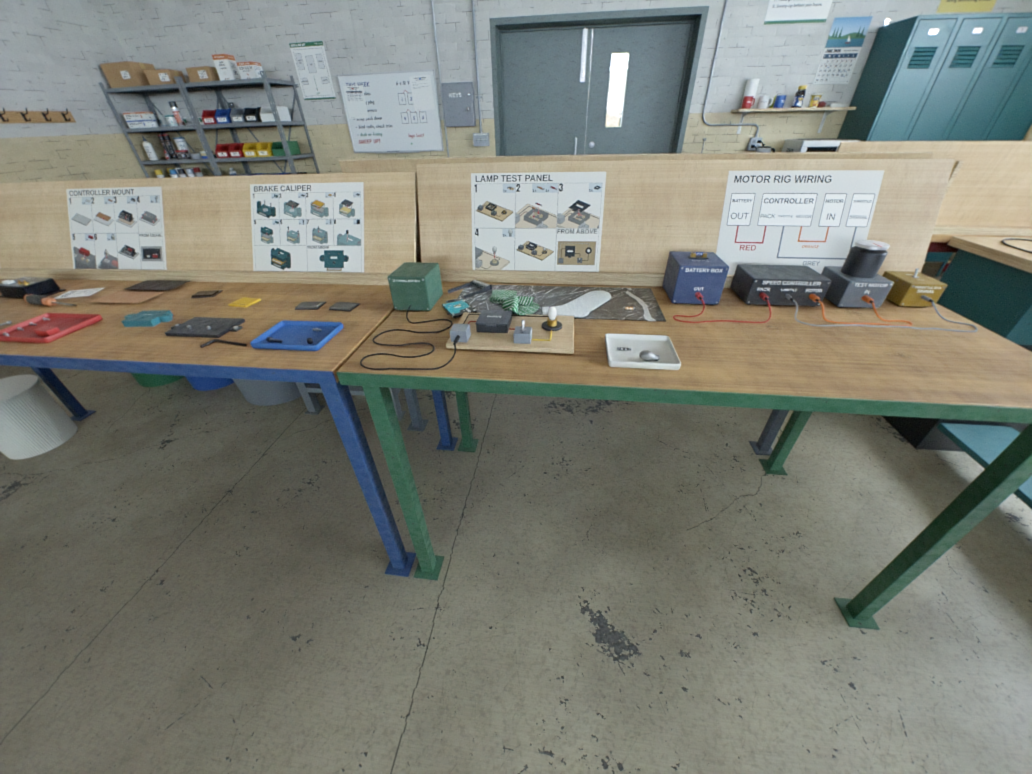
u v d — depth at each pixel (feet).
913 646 3.664
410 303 3.457
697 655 3.670
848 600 4.025
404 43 11.556
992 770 2.928
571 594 4.186
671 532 4.786
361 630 3.930
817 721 3.228
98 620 4.045
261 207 4.199
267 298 3.889
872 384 2.394
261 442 6.355
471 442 6.072
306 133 13.313
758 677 3.506
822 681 3.462
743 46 10.627
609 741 3.169
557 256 3.963
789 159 3.453
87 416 7.044
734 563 4.426
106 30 12.010
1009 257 4.586
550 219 3.867
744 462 5.726
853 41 10.254
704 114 11.634
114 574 4.476
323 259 4.181
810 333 2.979
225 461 6.004
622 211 3.761
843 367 2.565
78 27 11.301
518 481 5.535
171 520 5.100
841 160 3.402
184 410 7.141
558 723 3.276
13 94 10.040
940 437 5.674
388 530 3.998
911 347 2.764
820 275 3.334
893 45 9.540
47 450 6.274
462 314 3.362
